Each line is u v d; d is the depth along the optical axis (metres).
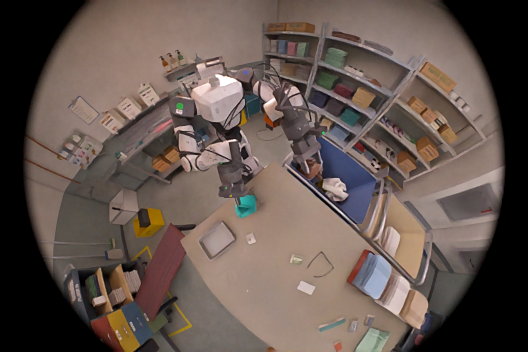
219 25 0.828
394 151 1.210
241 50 1.310
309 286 0.340
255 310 0.287
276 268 0.407
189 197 1.396
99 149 0.587
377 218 0.542
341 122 1.516
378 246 0.419
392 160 1.099
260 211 0.562
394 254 0.469
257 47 1.420
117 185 1.021
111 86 0.466
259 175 0.676
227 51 1.195
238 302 0.308
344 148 1.715
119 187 1.064
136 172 1.261
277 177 0.667
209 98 0.393
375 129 1.348
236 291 0.341
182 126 0.389
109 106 0.551
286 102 0.241
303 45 1.170
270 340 0.182
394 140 1.151
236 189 0.379
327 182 1.016
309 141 0.310
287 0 0.774
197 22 0.655
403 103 0.650
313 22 0.897
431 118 0.466
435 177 0.562
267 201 0.590
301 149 0.303
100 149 0.599
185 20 0.561
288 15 0.989
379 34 0.498
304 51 1.202
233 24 0.909
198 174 1.597
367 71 0.933
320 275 0.370
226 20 0.816
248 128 2.135
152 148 1.325
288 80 1.887
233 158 0.321
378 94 1.011
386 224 0.742
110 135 0.636
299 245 0.463
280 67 1.727
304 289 0.335
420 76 0.350
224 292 0.333
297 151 0.317
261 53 1.562
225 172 0.332
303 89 1.969
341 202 0.975
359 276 0.302
